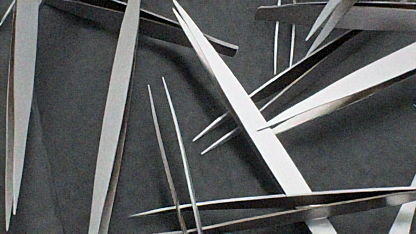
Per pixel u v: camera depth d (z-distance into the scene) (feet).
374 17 1.049
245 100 0.971
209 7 1.167
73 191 0.959
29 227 0.760
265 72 1.082
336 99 0.967
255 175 0.971
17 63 0.853
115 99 0.994
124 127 0.988
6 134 0.834
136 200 0.949
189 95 1.056
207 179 0.968
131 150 0.998
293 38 1.097
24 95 0.827
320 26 1.088
